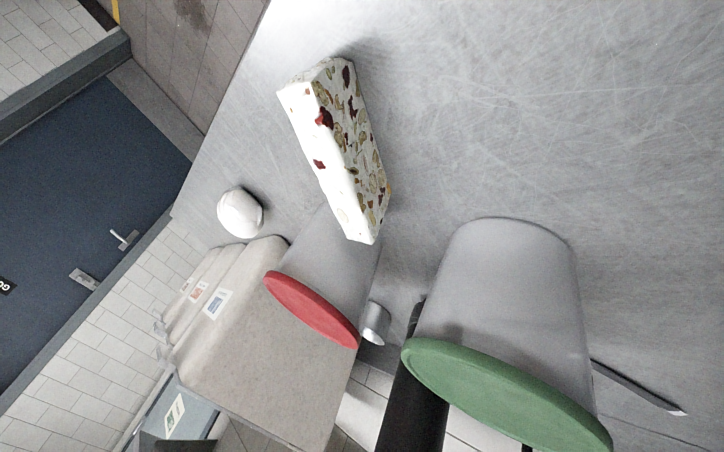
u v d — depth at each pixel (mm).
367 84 183
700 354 199
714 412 235
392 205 263
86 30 1775
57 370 1566
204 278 717
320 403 509
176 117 2272
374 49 164
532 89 137
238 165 378
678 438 293
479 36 132
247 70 234
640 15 102
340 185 192
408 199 244
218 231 743
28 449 1470
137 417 1727
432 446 254
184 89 2046
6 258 1594
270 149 305
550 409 131
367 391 633
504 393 153
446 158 192
